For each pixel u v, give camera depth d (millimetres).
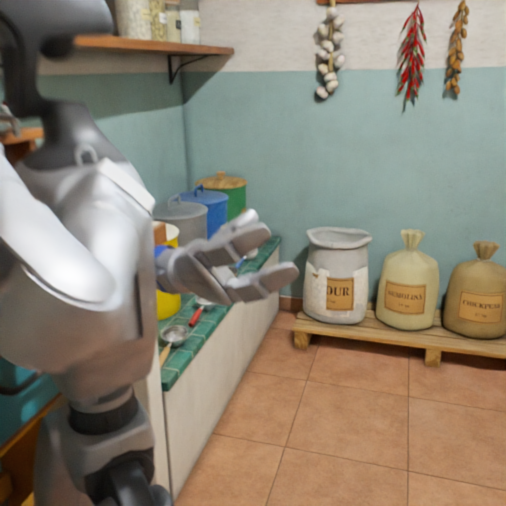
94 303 321
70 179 531
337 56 2257
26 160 600
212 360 1774
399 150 2317
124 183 509
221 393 1903
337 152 2393
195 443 1684
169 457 1499
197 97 2488
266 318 2487
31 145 1186
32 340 315
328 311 2325
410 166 2327
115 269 378
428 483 1620
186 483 1628
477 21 2076
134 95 2070
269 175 2520
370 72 2241
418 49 2164
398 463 1699
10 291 316
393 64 2208
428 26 2127
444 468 1678
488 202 2291
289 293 2711
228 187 2329
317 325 2354
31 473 1387
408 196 2374
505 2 2033
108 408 692
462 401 2004
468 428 1859
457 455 1733
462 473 1658
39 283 307
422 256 2245
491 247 2137
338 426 1869
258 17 2292
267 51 2329
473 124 2202
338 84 2293
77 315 314
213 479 1641
